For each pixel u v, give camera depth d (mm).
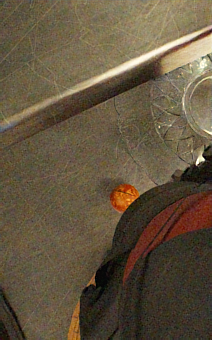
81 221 743
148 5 306
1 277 723
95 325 340
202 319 230
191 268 242
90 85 298
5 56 294
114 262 376
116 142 761
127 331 258
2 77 292
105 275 394
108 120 763
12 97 291
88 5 302
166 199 361
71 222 741
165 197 369
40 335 719
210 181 466
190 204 310
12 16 297
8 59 294
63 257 735
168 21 306
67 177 748
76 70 297
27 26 297
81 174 750
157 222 323
